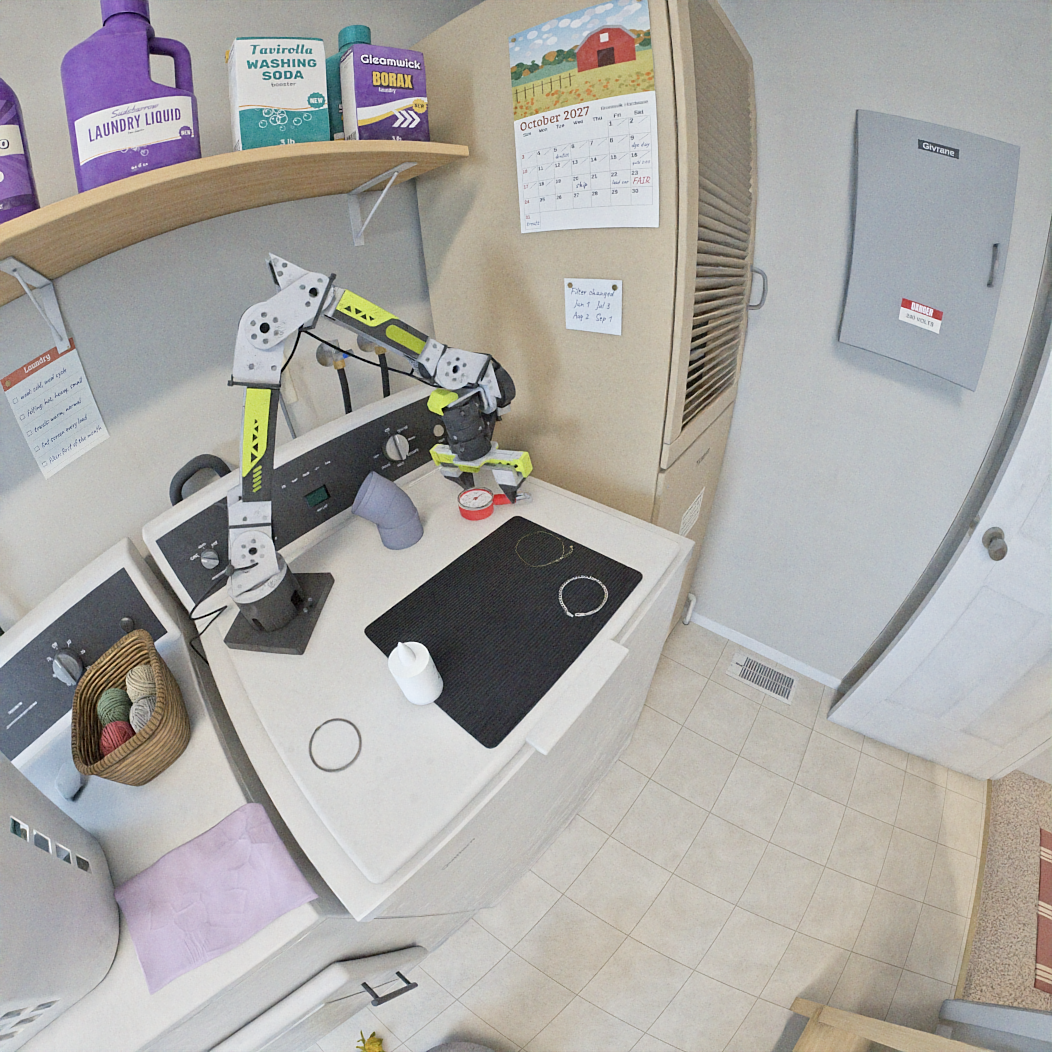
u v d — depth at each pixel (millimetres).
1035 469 408
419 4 377
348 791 313
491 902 694
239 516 386
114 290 332
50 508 344
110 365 378
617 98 357
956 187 312
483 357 514
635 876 836
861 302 604
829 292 703
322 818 288
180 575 495
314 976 241
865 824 783
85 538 414
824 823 837
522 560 570
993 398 514
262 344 324
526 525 634
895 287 532
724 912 697
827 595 1100
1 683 212
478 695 403
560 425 785
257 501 393
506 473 590
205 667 508
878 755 960
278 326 327
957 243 379
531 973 616
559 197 512
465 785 325
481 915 762
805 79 404
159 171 192
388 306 775
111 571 393
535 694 401
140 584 433
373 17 347
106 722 292
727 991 493
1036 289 317
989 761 658
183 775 309
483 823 368
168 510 498
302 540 663
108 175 156
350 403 758
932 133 278
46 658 289
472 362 507
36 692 264
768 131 551
